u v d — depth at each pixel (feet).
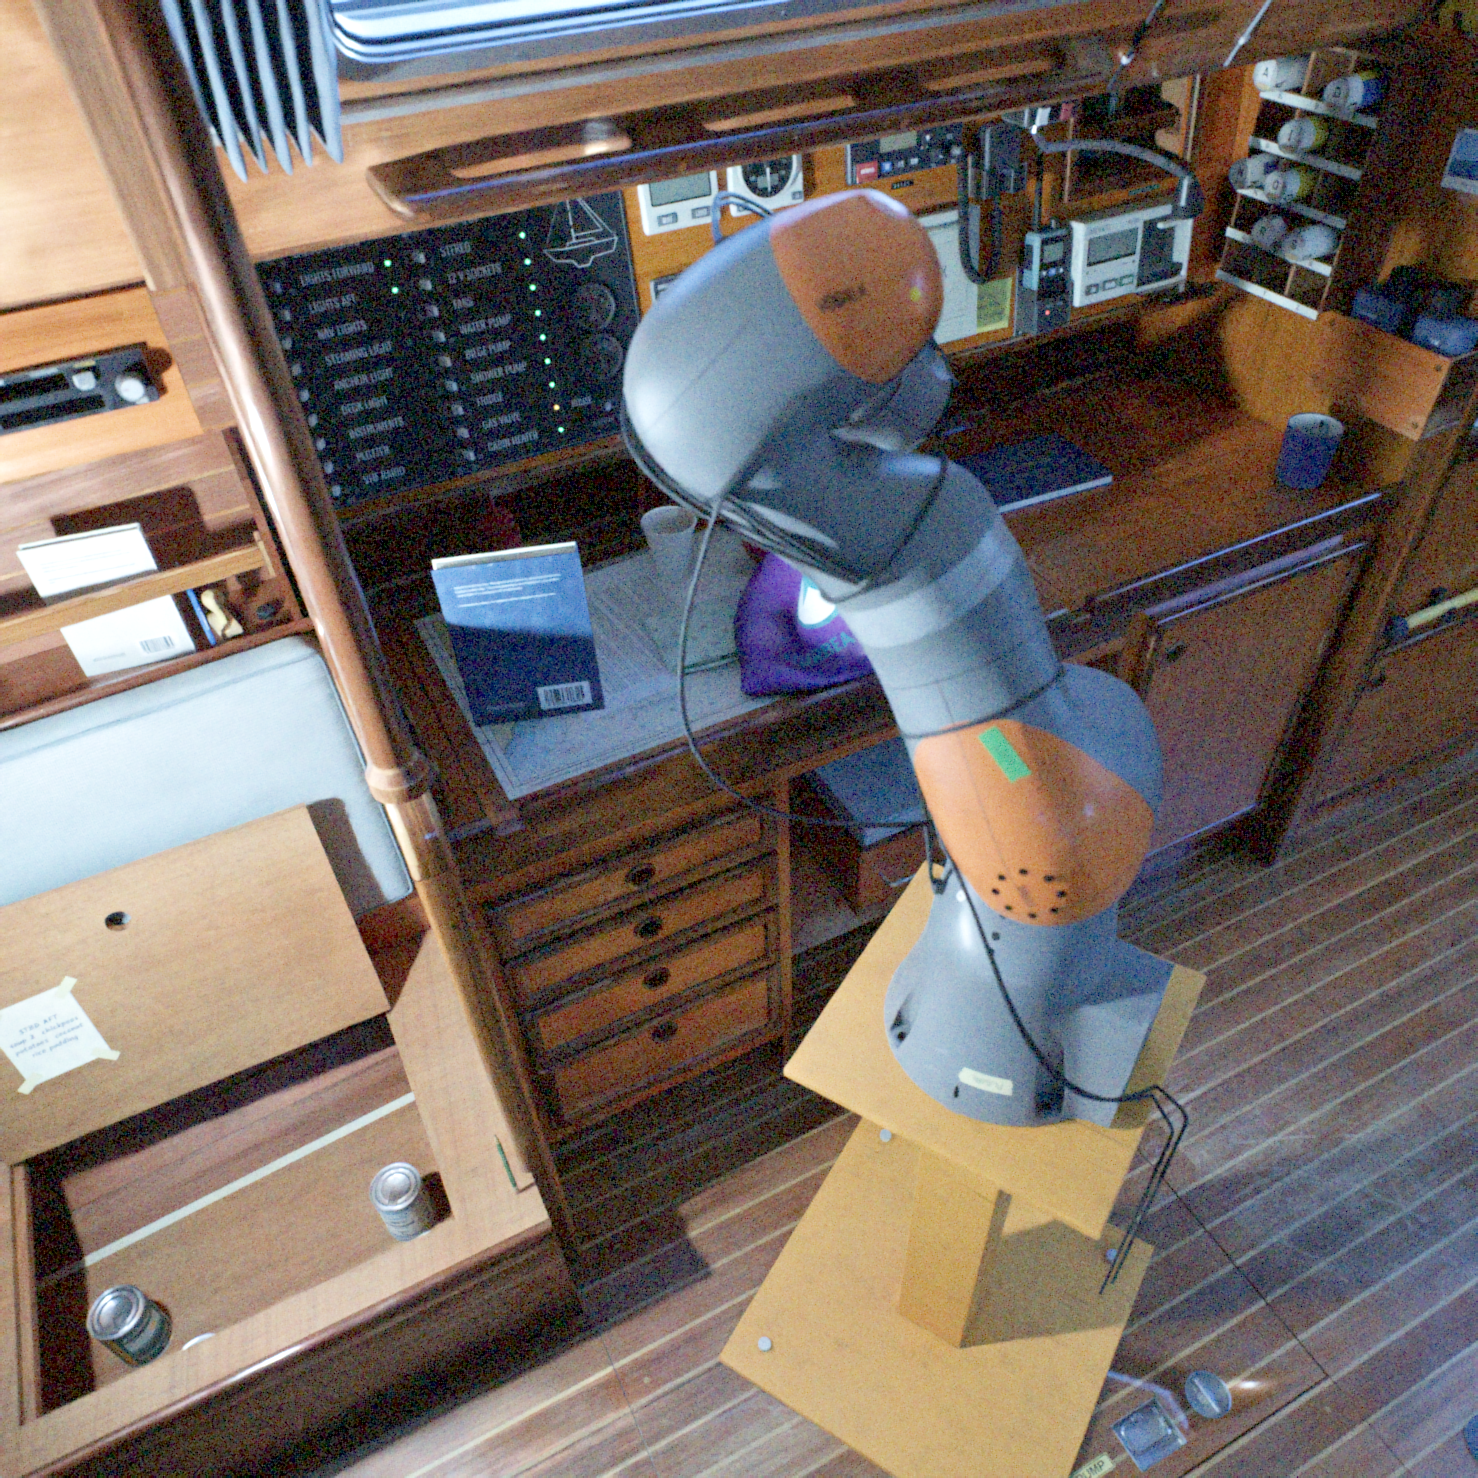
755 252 2.268
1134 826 2.790
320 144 3.208
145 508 5.386
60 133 2.860
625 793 4.454
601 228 4.710
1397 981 6.881
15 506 5.112
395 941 6.046
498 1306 5.192
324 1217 5.931
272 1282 5.696
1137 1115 3.614
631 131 3.606
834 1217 5.915
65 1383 5.388
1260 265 5.673
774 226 2.278
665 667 4.969
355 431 4.686
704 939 5.315
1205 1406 5.286
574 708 4.746
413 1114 6.344
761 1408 5.312
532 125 3.461
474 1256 4.797
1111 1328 5.467
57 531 5.246
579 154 3.647
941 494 2.535
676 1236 5.918
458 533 5.851
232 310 2.486
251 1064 5.525
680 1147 6.278
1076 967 3.291
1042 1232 5.816
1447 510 6.023
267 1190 6.051
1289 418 5.774
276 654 5.027
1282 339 6.090
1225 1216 5.883
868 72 3.853
